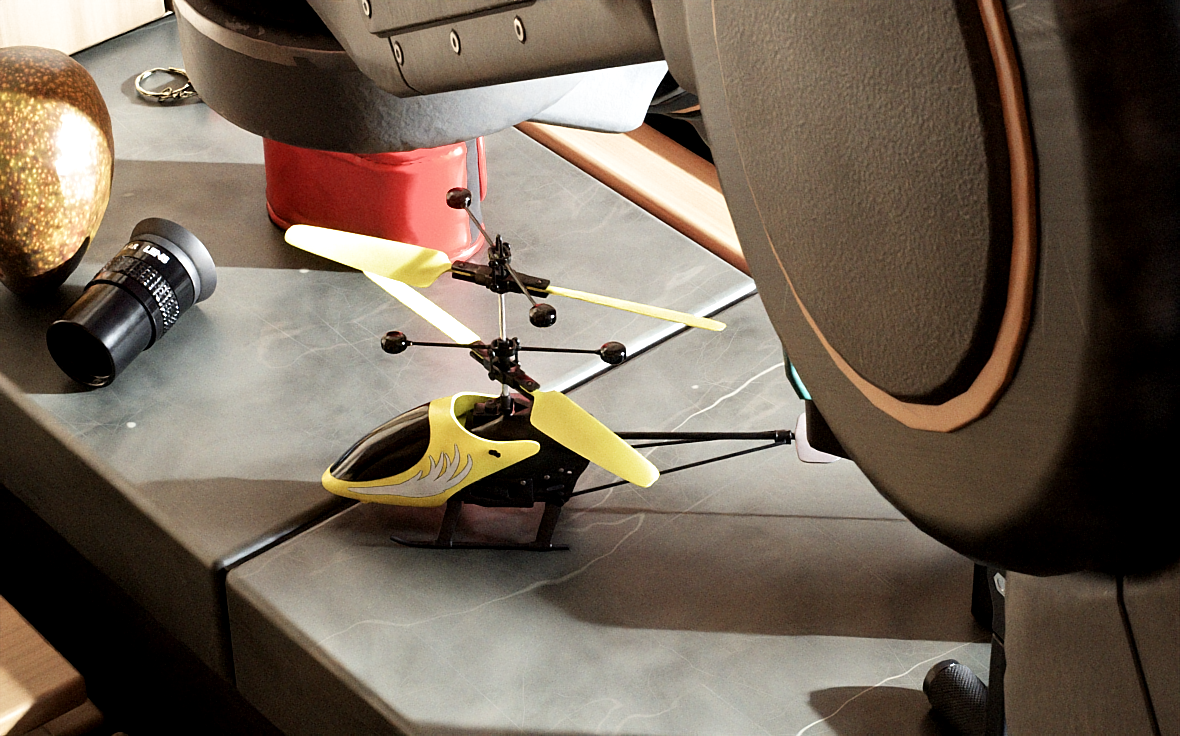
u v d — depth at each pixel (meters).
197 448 1.184
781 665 1.083
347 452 1.136
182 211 1.311
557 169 1.333
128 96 1.384
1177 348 0.269
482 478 1.126
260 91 0.592
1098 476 0.282
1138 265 0.266
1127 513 0.286
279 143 1.272
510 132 1.356
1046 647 0.327
